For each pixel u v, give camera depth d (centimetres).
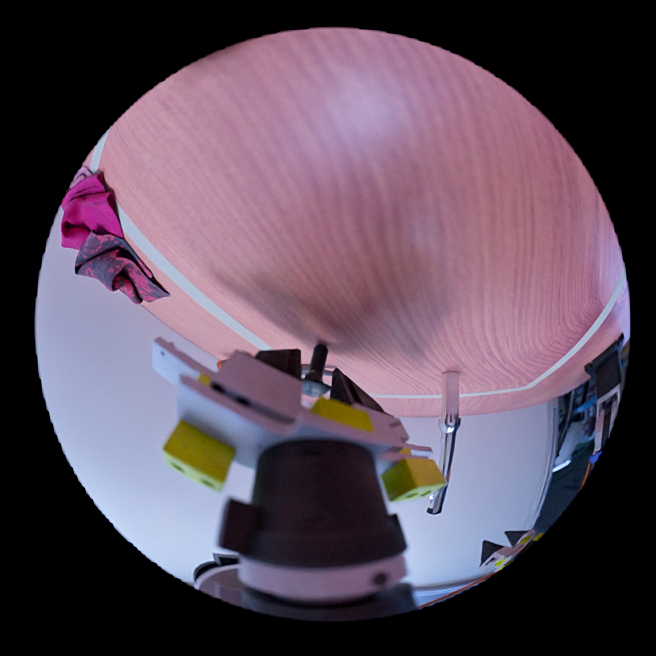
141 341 20.5
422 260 7.2
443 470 11.7
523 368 13.4
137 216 6.0
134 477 10.1
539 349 9.8
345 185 5.2
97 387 10.3
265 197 6.0
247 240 8.0
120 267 8.2
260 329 16.8
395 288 9.1
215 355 33.5
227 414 5.6
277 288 11.0
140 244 8.4
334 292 10.4
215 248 8.7
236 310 14.5
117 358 15.5
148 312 22.0
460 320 9.9
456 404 14.9
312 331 14.9
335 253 8.0
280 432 6.2
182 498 17.3
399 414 54.7
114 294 15.2
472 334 10.8
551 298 5.5
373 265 8.2
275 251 8.5
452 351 13.3
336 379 15.6
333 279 9.5
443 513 30.9
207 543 13.6
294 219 6.8
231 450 6.1
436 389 23.4
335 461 5.3
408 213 5.6
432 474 6.8
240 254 8.9
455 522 25.9
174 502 14.9
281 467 5.0
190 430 5.5
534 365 12.3
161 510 10.6
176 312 18.6
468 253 6.1
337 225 6.7
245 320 15.8
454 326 10.5
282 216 6.7
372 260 7.9
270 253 8.6
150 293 14.2
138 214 5.9
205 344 28.0
